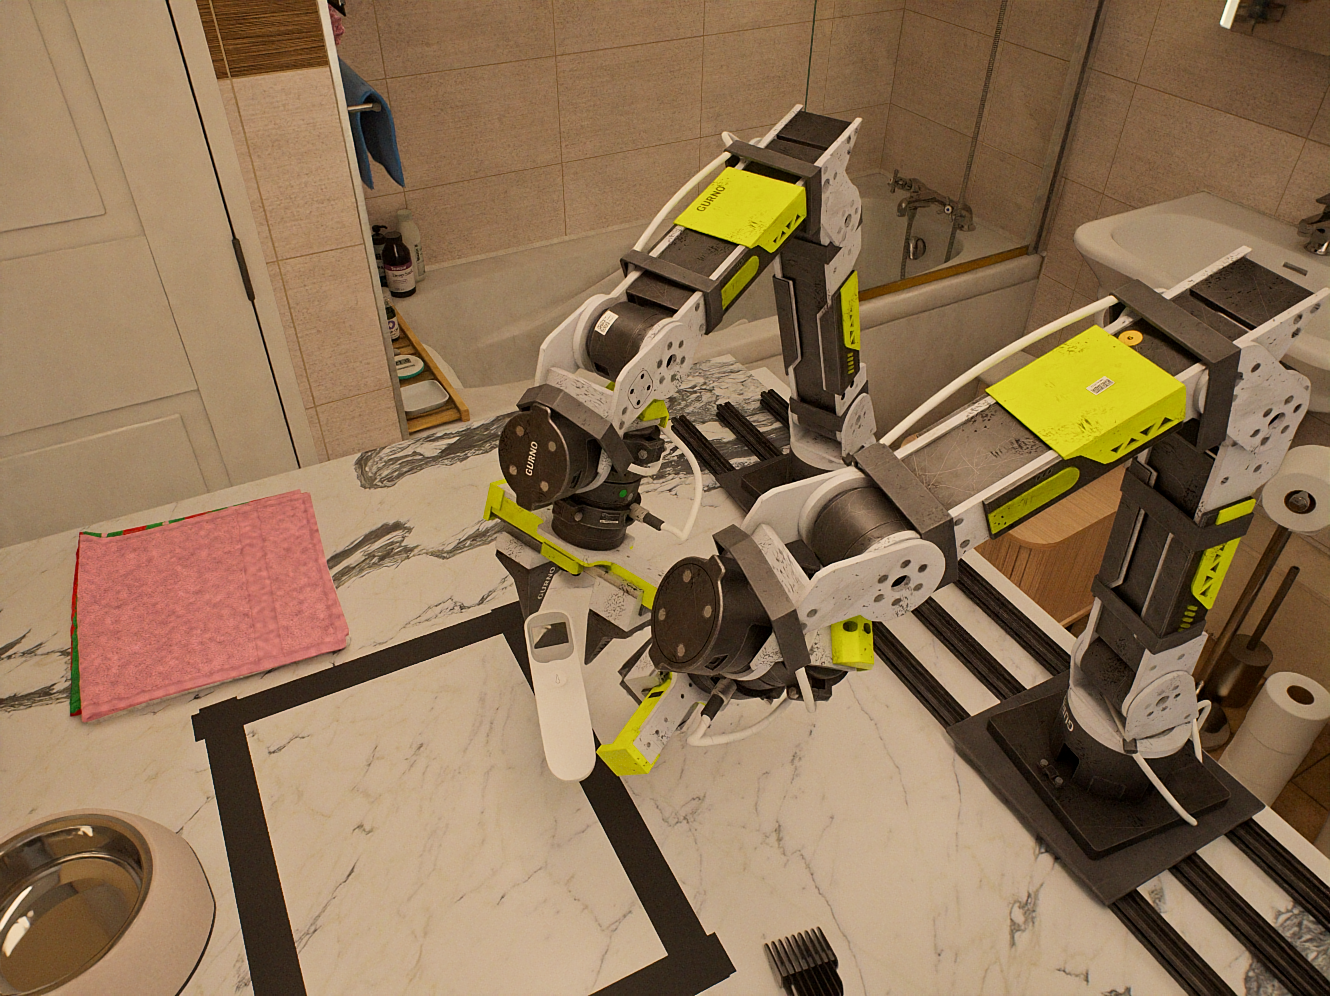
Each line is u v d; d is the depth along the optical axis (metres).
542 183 2.407
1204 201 2.023
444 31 2.095
